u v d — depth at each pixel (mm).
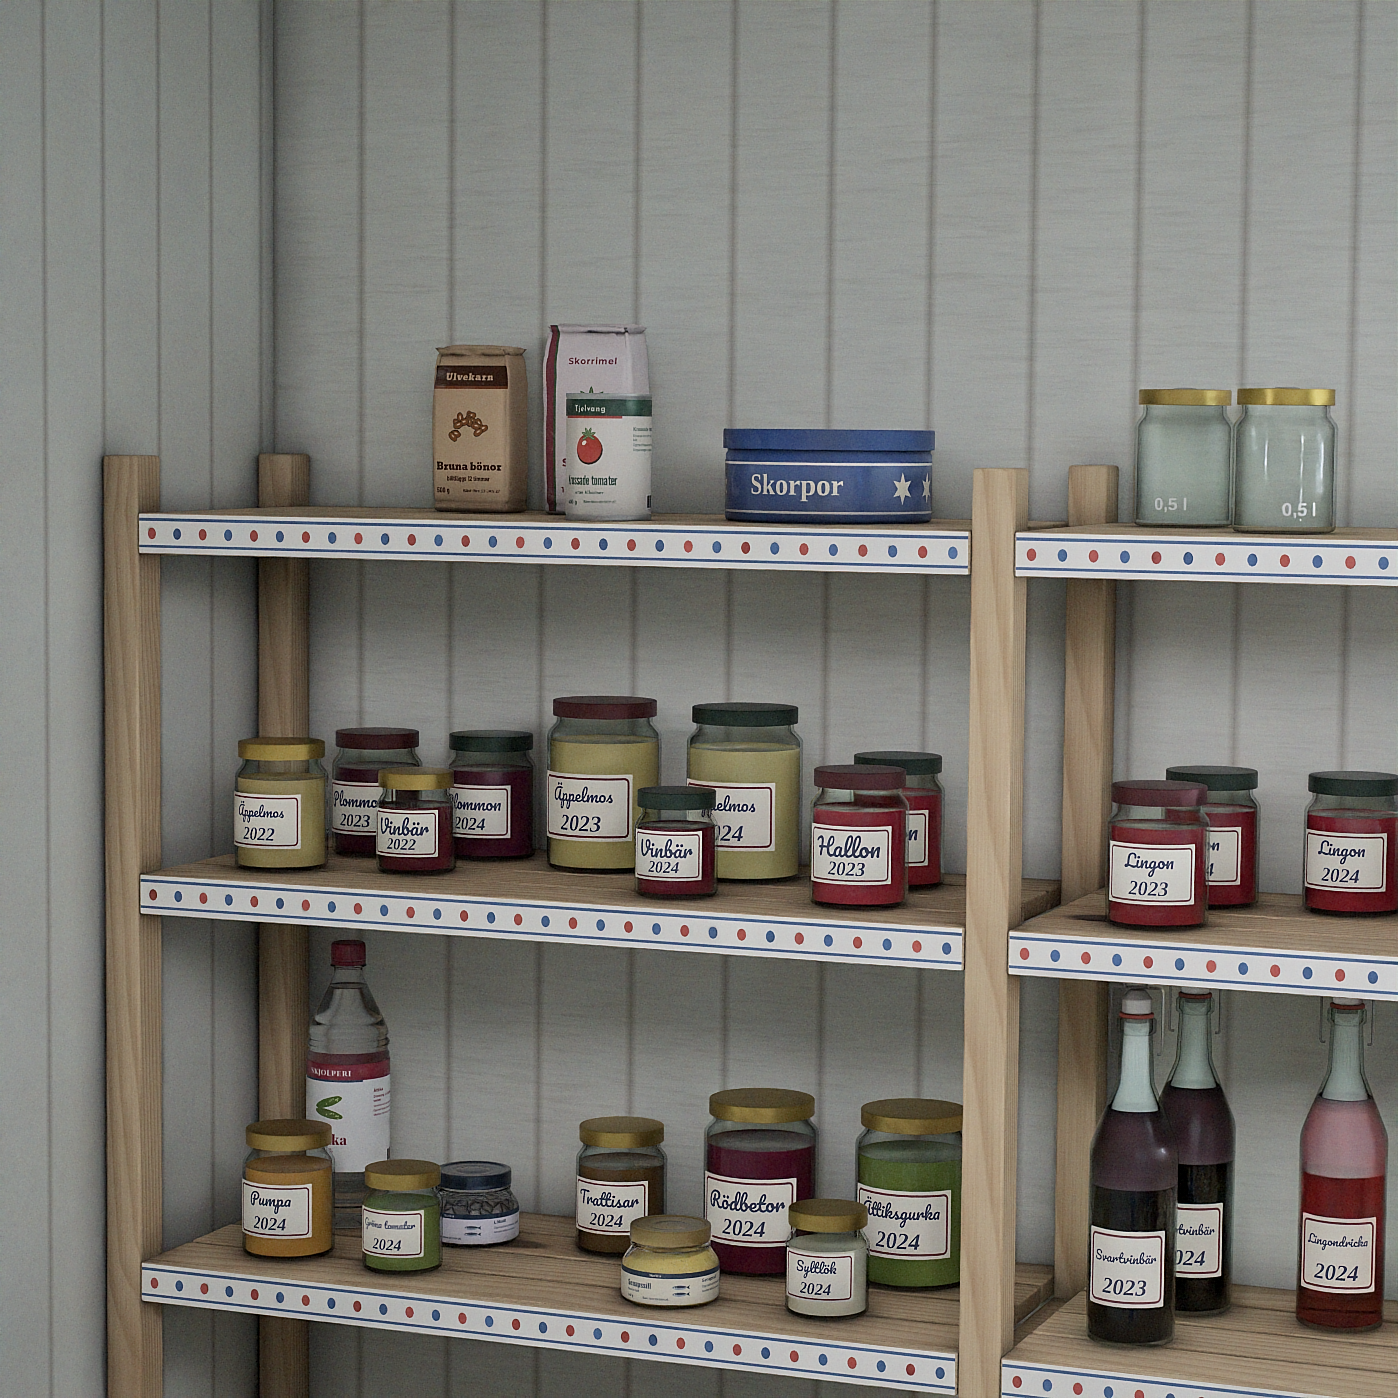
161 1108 3144
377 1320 3034
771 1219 3070
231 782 3322
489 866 3164
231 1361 3367
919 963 2826
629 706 3111
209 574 3267
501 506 3161
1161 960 2751
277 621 3338
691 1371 3281
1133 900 2797
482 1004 3334
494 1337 2993
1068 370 3076
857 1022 3194
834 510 2918
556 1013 3306
